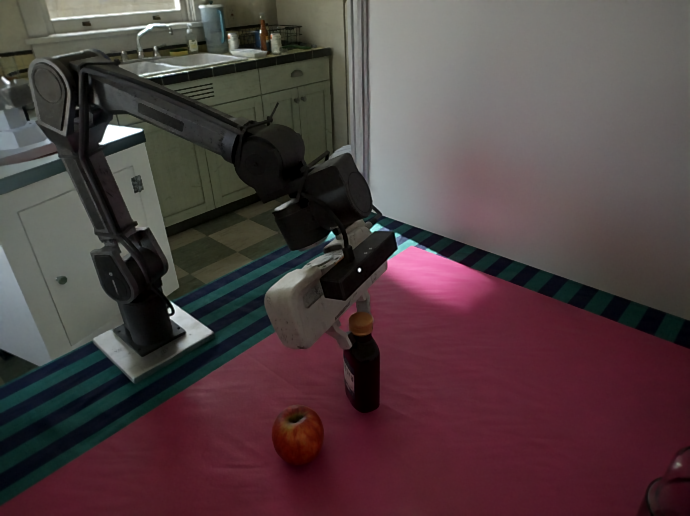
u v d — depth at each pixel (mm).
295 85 3180
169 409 688
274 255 1060
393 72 1031
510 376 722
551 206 909
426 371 737
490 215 1005
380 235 605
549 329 813
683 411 655
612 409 662
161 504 564
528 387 702
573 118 823
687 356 746
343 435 639
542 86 837
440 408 674
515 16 822
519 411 665
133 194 1843
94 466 611
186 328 828
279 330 561
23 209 1487
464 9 876
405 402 685
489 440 625
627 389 693
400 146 1094
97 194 660
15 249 1490
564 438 624
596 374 720
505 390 698
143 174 1866
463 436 632
